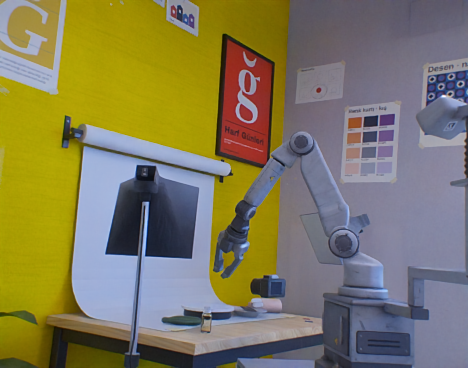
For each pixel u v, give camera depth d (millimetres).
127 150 2067
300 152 1427
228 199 2669
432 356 2427
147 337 1531
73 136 1880
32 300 1810
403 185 2612
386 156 2686
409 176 2600
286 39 3165
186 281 2359
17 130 1787
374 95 2776
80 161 1975
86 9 2028
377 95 2765
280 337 1746
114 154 2082
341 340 1276
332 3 3018
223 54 2654
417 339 2475
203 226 2484
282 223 3013
